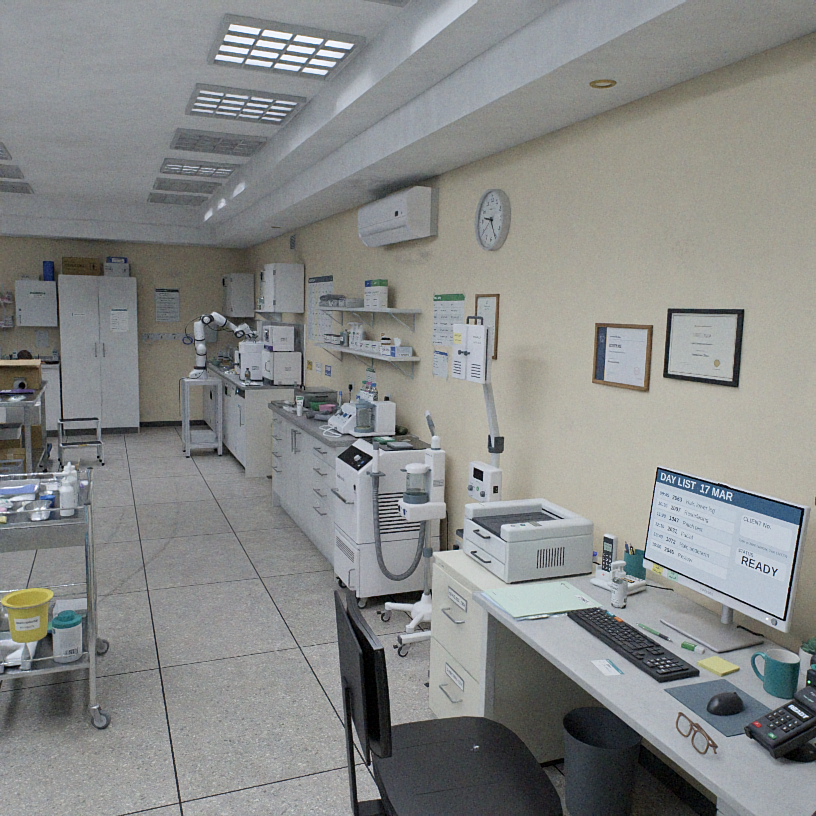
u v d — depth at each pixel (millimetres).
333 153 4727
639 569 2627
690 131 2493
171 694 3220
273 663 3522
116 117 4808
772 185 2194
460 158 3868
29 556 4913
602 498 2989
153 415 10190
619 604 2379
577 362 3123
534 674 2679
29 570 4658
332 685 3330
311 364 7146
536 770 1979
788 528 1958
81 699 3162
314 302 6994
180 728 2963
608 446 2944
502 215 3585
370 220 4870
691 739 1638
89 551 2845
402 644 3619
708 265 2434
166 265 10005
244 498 6525
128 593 4328
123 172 6830
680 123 2535
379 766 1960
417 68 3065
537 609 2335
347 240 6008
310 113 4306
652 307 2688
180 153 5907
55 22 3195
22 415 7469
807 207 2087
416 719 3070
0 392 6143
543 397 3373
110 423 9475
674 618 2289
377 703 1687
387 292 4973
